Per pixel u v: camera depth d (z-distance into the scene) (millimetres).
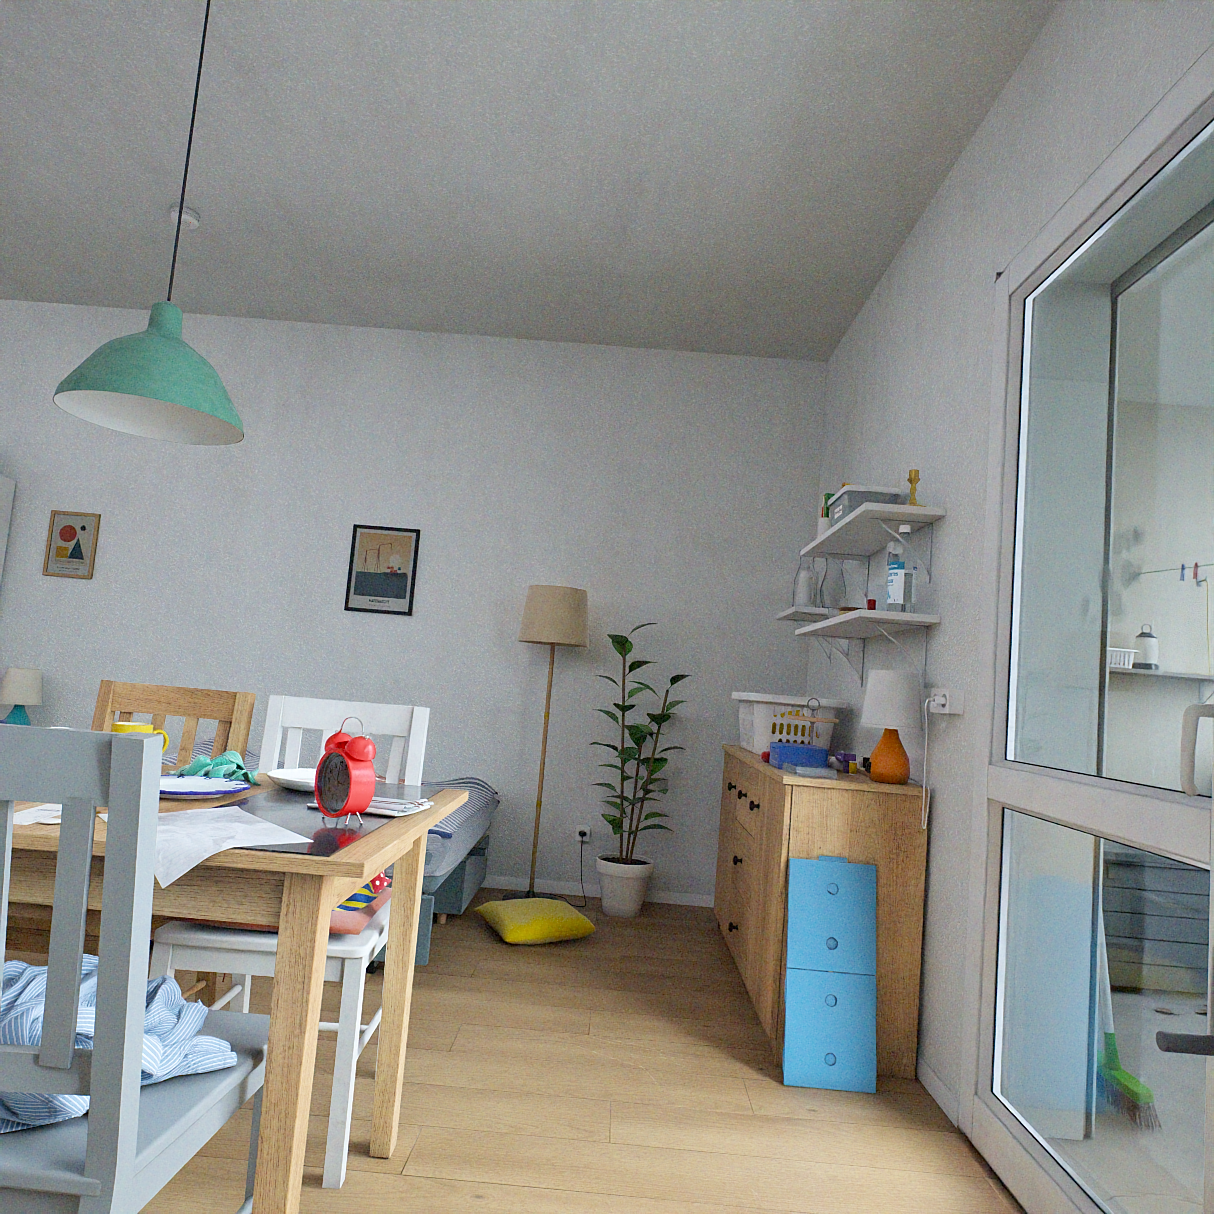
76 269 3980
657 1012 2688
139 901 892
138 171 3118
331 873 1135
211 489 4301
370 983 2732
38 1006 998
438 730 4181
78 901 886
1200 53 1494
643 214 3123
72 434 4334
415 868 1808
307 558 4264
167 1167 1007
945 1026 2228
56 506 4302
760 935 2621
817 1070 2256
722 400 4314
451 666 4208
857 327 3761
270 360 4358
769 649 4199
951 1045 2182
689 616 4218
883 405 3261
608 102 2541
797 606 3425
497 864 4120
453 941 3232
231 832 1239
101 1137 889
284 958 1181
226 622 4240
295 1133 1162
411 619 4231
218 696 2206
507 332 4289
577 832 4090
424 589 4244
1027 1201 1716
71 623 4247
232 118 2765
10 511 4273
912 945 2385
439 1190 1668
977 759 2120
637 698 4185
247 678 4214
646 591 4231
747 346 4215
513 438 4308
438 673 4206
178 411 1739
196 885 1209
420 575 4251
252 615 4242
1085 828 1636
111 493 4305
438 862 2788
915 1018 2367
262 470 4307
